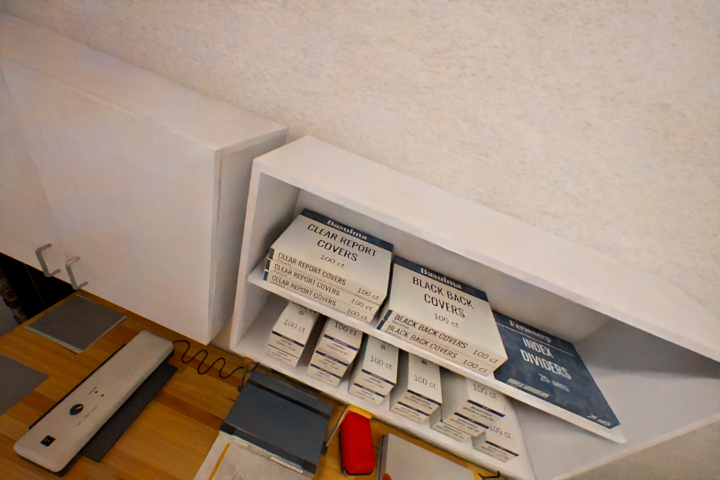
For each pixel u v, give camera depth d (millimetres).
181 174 504
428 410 737
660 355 603
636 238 639
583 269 540
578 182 613
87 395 953
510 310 805
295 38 613
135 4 663
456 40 544
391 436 1154
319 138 712
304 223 716
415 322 591
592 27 488
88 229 658
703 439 881
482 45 538
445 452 1271
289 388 1182
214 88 716
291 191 710
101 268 728
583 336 786
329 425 1211
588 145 575
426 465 1106
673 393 558
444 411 747
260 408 1086
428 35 551
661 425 556
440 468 1113
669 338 443
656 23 466
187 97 646
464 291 735
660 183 576
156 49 704
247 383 1146
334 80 635
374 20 561
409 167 690
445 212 558
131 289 742
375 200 494
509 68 545
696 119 513
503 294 784
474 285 793
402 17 548
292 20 598
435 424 764
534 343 727
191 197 526
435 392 726
